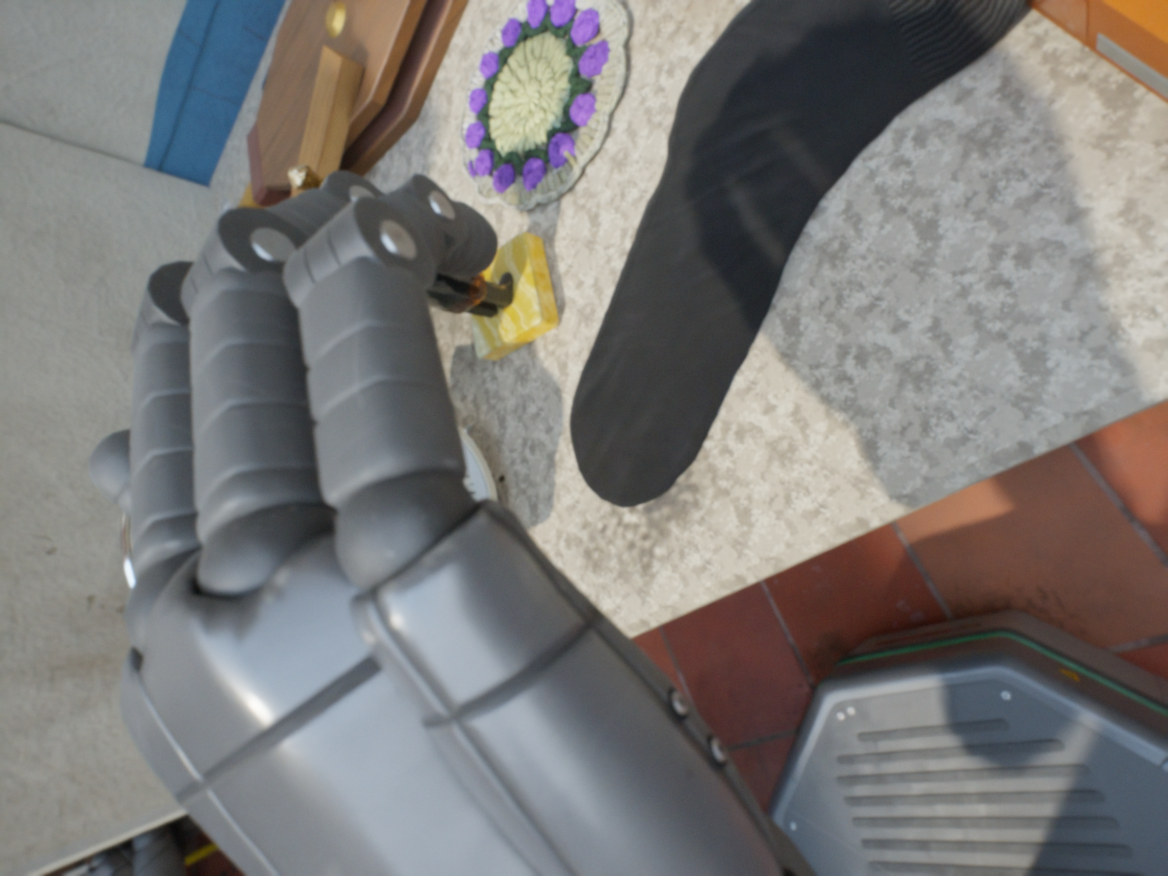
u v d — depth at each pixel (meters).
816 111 0.203
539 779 0.056
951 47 0.177
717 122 0.229
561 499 0.277
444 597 0.054
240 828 0.070
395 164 0.393
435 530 0.057
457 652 0.054
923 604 0.870
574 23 0.277
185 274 0.096
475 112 0.330
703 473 0.228
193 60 0.556
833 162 0.198
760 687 1.027
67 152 0.567
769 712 1.015
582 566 0.266
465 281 0.260
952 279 0.176
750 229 0.213
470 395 0.326
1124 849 0.541
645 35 0.258
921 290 0.181
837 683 0.714
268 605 0.060
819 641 0.966
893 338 0.186
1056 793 0.572
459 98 0.349
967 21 0.172
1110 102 0.155
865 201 0.194
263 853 0.070
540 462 0.287
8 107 0.538
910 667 0.667
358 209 0.070
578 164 0.274
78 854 0.357
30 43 0.504
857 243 0.195
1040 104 0.164
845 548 0.946
